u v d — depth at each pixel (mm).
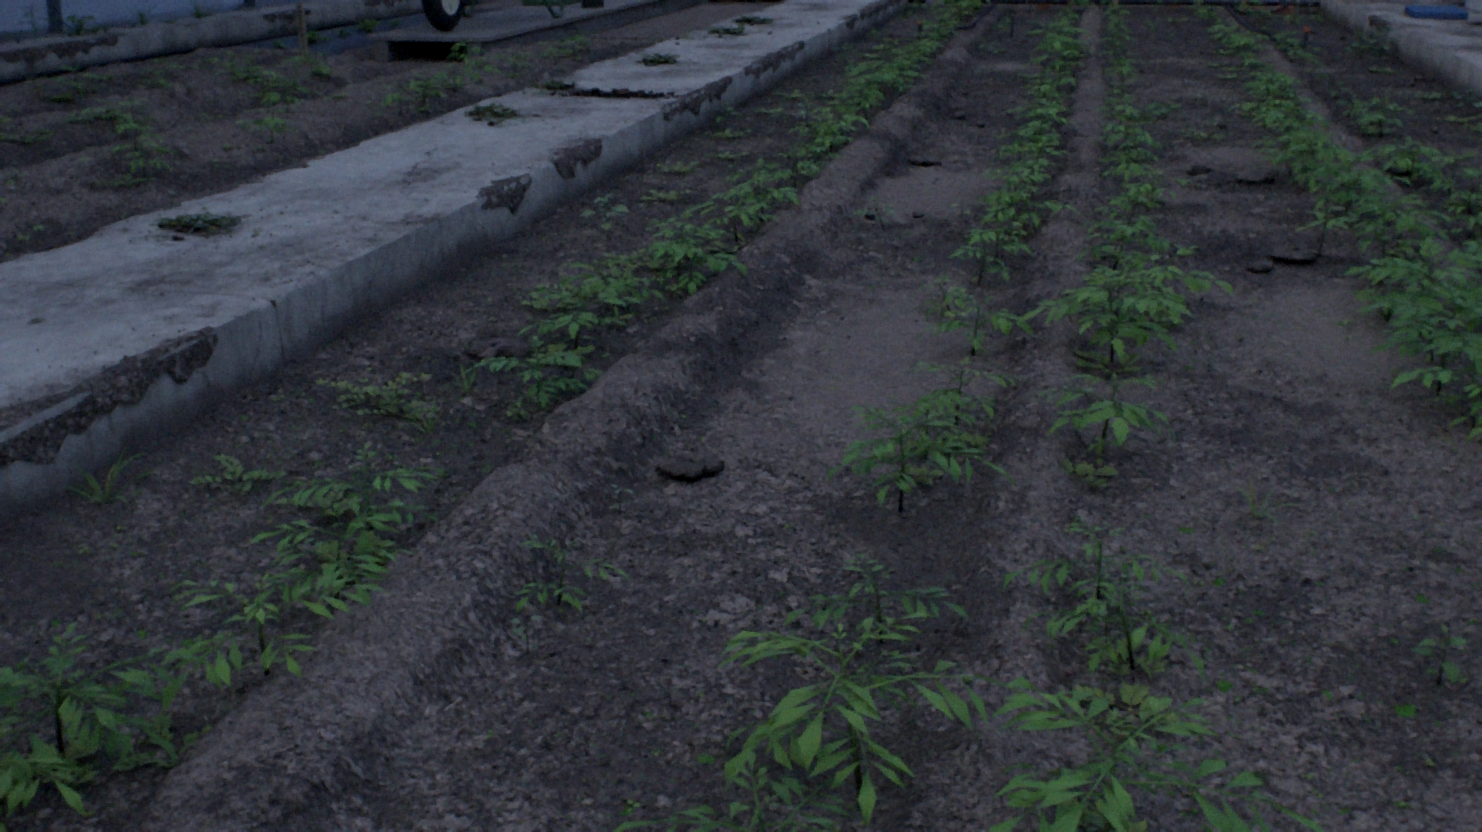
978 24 7485
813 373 2258
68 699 1130
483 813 1181
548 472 1727
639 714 1316
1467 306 2064
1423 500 1717
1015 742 1194
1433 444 1897
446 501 1756
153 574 1566
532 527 1602
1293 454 1858
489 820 1172
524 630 1470
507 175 3191
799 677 1390
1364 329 2389
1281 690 1304
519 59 6248
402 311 2580
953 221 3280
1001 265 2893
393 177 3178
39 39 6328
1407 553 1573
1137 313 2487
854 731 1175
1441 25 6516
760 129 4514
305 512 1715
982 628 1395
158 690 1350
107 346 1989
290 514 1707
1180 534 1650
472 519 1615
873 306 2618
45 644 1416
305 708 1244
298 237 2623
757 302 2541
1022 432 1898
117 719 1167
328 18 8229
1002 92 5427
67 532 1667
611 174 3762
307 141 4345
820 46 6472
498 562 1521
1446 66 5479
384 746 1246
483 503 1647
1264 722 1263
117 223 2750
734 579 1574
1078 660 1352
